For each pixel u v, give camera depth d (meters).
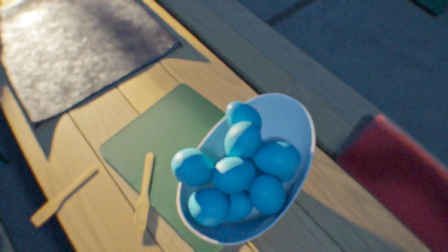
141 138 0.727
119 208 0.643
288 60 1.271
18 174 1.519
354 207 0.642
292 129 0.652
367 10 2.167
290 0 2.222
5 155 1.575
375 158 0.967
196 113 0.764
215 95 0.797
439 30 2.074
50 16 0.964
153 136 0.730
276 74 1.232
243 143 0.541
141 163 0.693
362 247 0.599
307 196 0.655
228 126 0.655
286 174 0.547
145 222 0.623
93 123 0.754
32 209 1.425
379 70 1.870
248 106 0.600
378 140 0.976
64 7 0.986
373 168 0.962
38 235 1.361
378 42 1.998
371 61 1.909
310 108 1.144
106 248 0.601
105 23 0.941
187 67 0.848
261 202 0.530
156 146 0.715
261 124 0.609
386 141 0.969
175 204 0.644
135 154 0.705
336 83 1.206
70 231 0.617
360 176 0.967
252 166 0.555
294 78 1.224
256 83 1.210
